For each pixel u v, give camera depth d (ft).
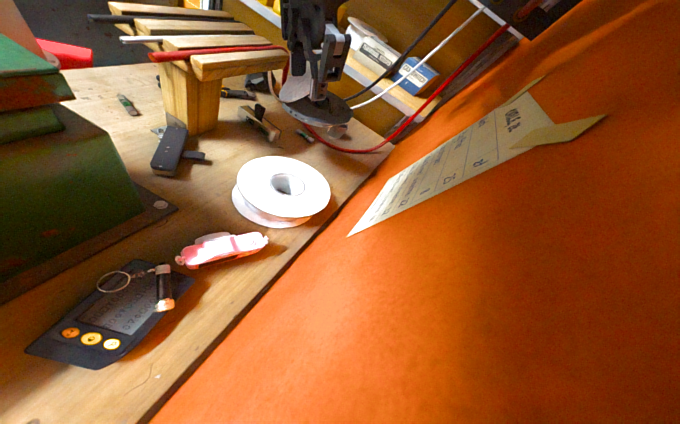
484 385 0.169
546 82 0.639
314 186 1.373
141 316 0.817
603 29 0.652
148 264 0.909
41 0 2.616
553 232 0.232
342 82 3.533
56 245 0.800
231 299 1.042
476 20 2.451
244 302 1.058
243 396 0.433
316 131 2.060
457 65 2.803
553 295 0.184
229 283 1.075
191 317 0.945
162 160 1.176
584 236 0.205
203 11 1.137
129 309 0.814
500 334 0.190
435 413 0.177
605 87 0.387
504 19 1.215
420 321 0.264
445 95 3.053
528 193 0.309
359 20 2.656
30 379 0.698
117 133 1.254
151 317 0.824
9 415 0.650
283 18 0.925
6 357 0.701
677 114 0.238
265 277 1.160
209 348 1.078
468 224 0.353
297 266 1.144
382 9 2.698
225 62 0.985
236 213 1.288
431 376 0.203
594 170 0.258
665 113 0.251
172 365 0.844
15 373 0.692
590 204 0.227
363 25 2.604
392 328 0.289
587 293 0.169
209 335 0.937
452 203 0.452
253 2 2.203
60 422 0.678
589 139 0.308
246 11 3.332
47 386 0.703
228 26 1.160
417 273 0.346
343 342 0.340
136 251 0.991
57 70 0.448
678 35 0.354
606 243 0.187
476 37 2.549
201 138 1.476
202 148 1.436
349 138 2.228
